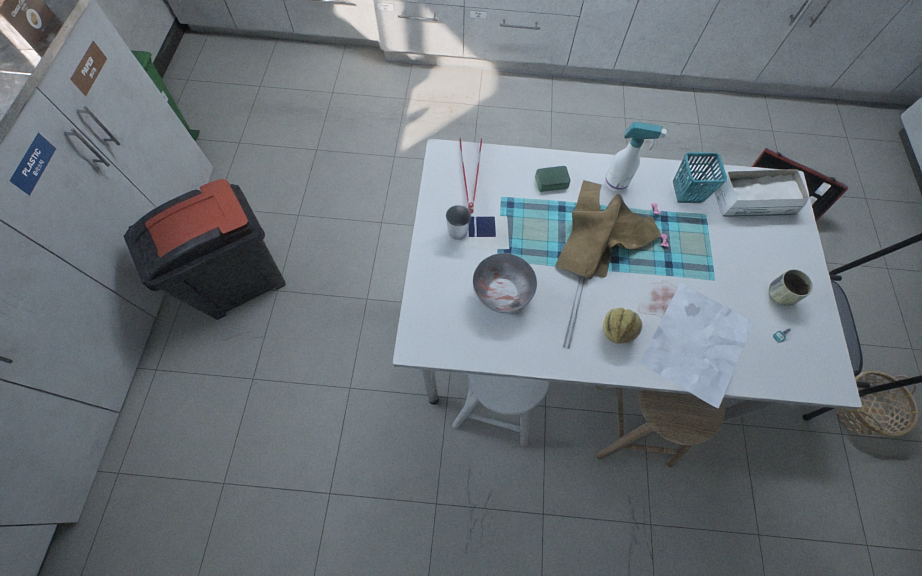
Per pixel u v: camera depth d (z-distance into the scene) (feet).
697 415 4.794
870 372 6.125
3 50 4.547
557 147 8.040
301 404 6.175
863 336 6.784
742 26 7.359
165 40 8.430
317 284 6.880
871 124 8.453
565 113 8.358
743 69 8.038
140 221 5.399
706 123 8.354
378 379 6.337
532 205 4.616
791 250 4.492
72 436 5.329
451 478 5.859
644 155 8.022
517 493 5.810
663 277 4.337
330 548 5.513
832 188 6.888
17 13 4.377
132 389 6.194
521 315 4.146
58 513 5.235
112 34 5.372
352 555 5.491
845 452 6.118
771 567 5.559
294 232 7.223
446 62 8.678
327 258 7.057
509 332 4.078
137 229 5.392
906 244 4.897
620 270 4.349
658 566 5.531
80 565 5.376
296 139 7.955
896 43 7.390
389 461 5.920
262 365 6.371
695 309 4.211
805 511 5.817
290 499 5.713
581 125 8.255
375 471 5.868
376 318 6.691
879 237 7.479
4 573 4.662
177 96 8.270
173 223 5.343
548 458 5.987
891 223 7.595
